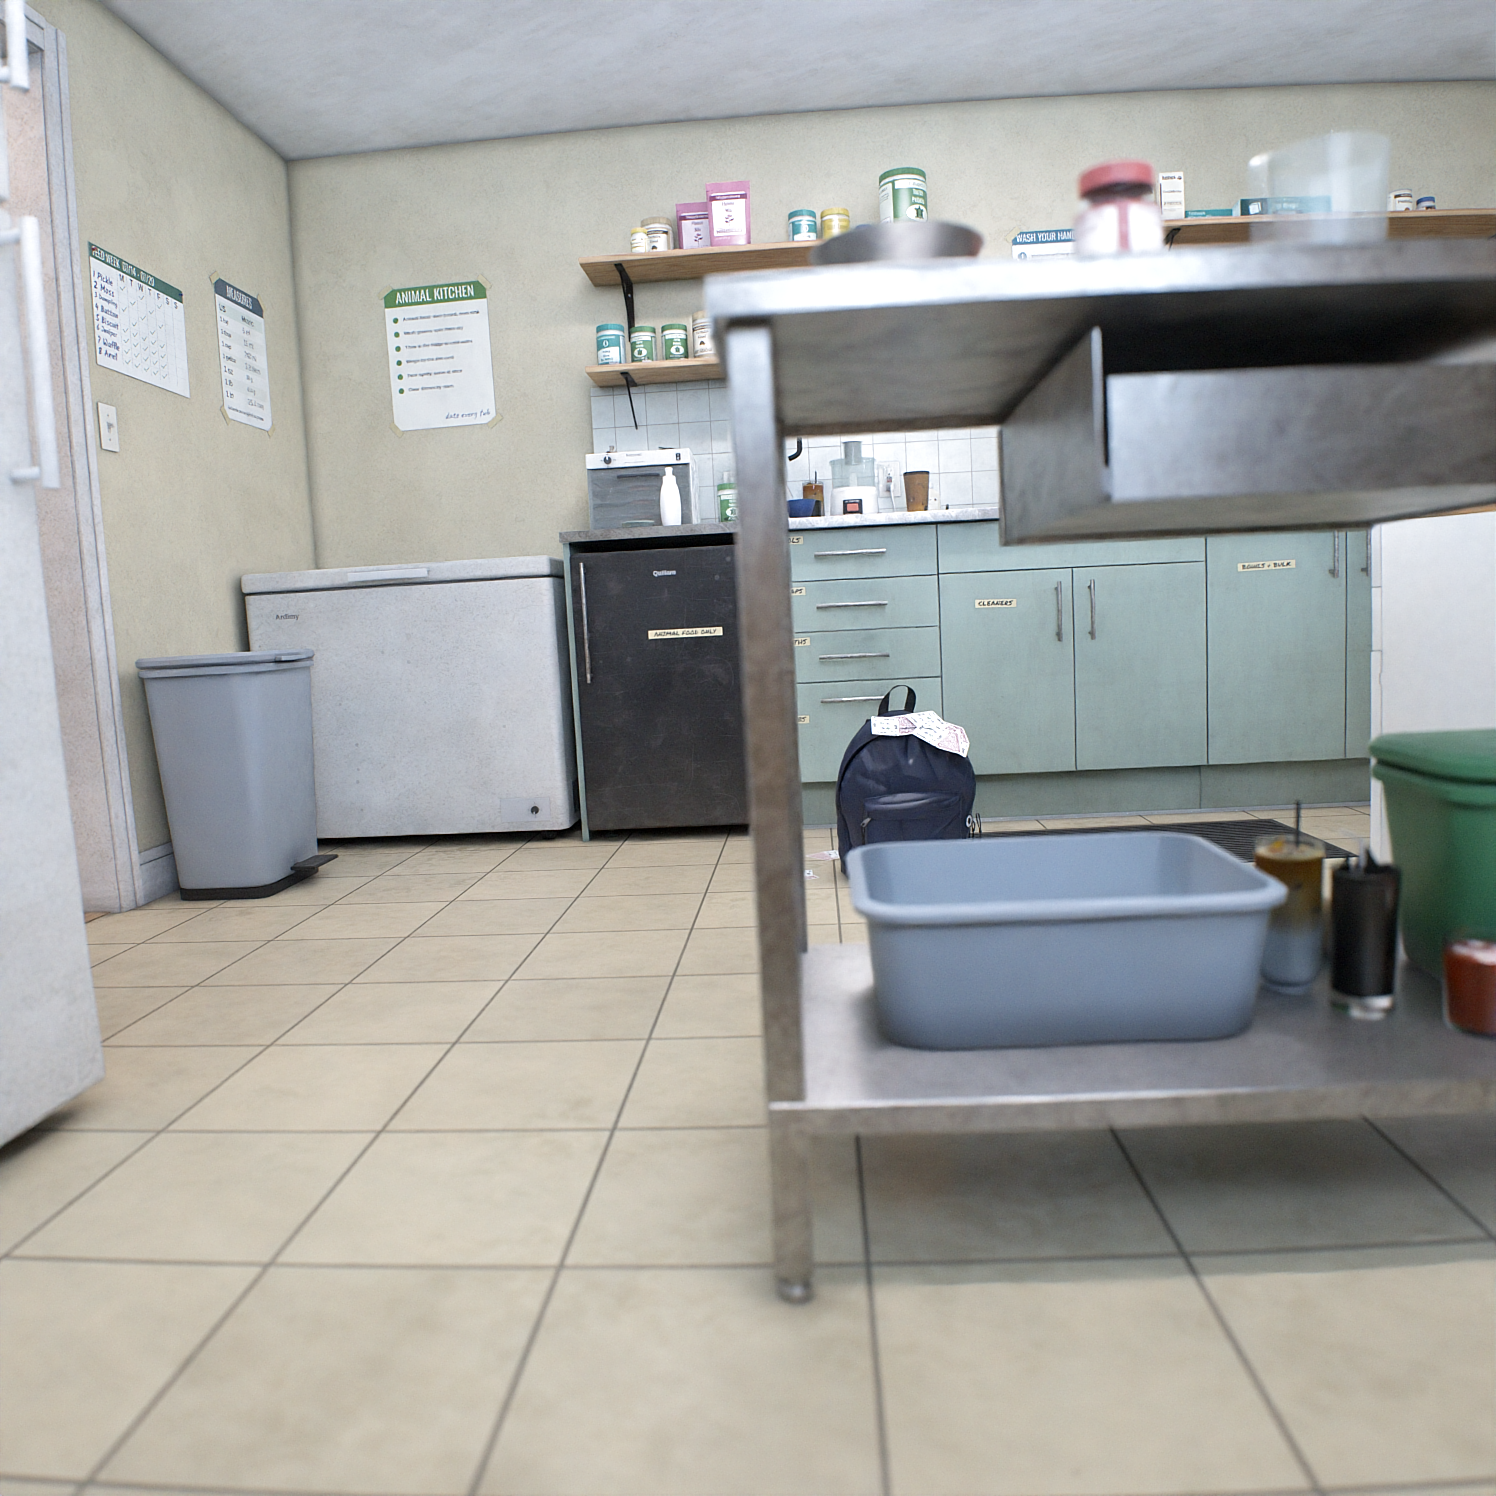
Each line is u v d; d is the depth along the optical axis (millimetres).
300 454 3755
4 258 1355
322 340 3761
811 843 3099
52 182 2465
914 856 1331
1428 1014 1085
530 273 3692
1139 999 1050
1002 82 3413
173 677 2667
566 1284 1051
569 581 3209
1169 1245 1058
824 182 3598
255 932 2424
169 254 2971
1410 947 1228
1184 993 1046
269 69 3069
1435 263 829
